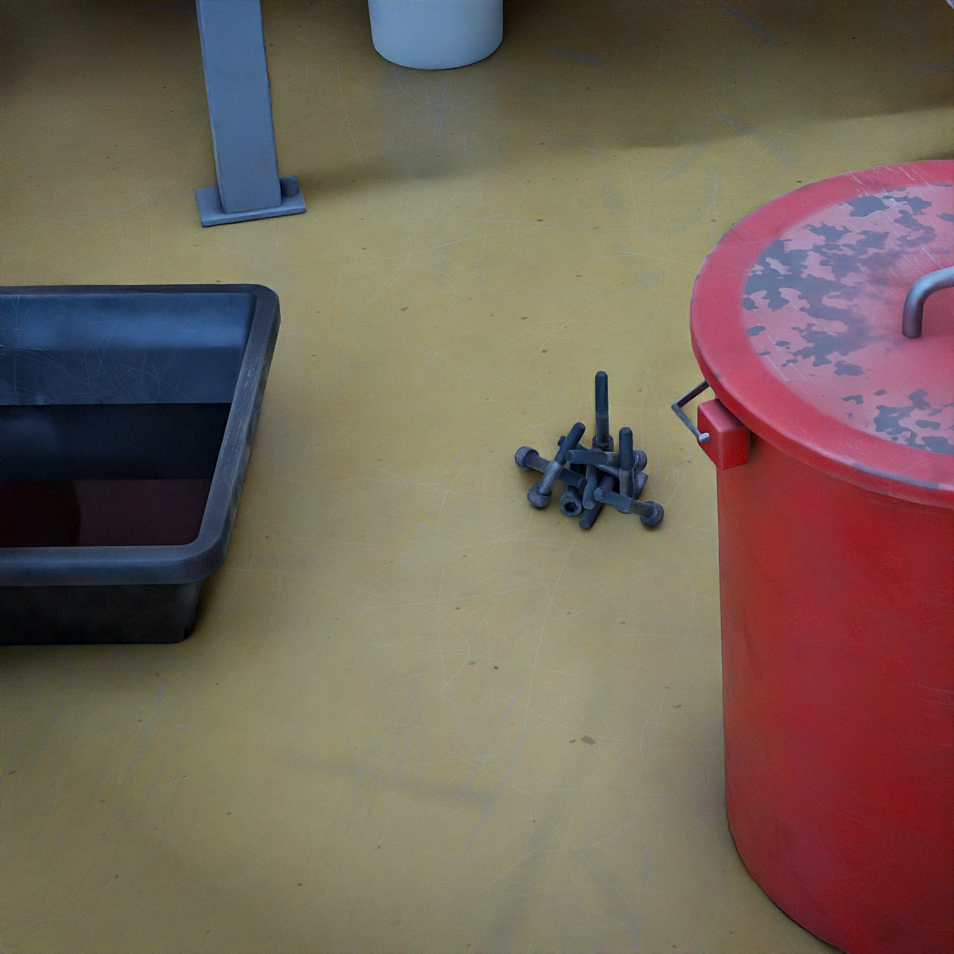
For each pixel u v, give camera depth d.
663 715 1.450
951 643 1.127
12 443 1.673
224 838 1.359
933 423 1.106
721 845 1.355
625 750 1.423
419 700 1.461
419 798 1.387
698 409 1.147
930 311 1.191
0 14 2.325
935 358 1.154
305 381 1.766
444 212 1.987
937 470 1.071
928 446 1.090
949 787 1.182
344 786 1.396
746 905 1.315
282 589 1.554
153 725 1.441
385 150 2.082
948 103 2.162
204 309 1.692
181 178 2.037
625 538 1.602
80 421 1.697
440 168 2.054
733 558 1.220
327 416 1.727
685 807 1.381
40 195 2.011
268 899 1.319
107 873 1.335
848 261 1.233
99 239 1.947
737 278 1.216
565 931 1.298
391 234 1.955
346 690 1.469
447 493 1.646
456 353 1.800
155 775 1.404
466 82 2.198
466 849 1.352
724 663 1.296
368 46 2.264
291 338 1.818
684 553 1.588
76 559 1.424
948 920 1.237
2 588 1.458
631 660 1.494
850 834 1.227
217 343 1.701
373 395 1.751
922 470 1.071
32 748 1.424
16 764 1.412
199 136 2.104
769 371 1.143
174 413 1.706
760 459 1.147
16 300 1.687
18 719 1.446
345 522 1.617
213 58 1.891
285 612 1.534
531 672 1.484
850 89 2.186
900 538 1.101
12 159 2.067
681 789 1.394
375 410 1.734
